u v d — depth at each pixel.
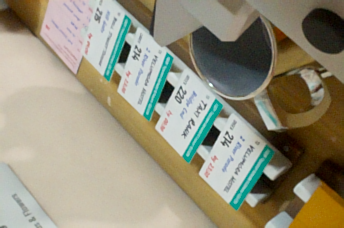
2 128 0.673
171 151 0.686
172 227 0.650
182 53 0.606
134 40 0.607
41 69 0.774
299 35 0.071
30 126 0.690
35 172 0.641
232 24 0.085
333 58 0.070
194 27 0.104
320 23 0.063
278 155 0.546
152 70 0.602
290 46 0.409
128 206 0.651
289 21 0.071
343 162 0.520
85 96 0.764
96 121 0.736
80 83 0.780
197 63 0.449
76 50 0.756
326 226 0.503
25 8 0.817
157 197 0.675
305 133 0.540
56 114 0.720
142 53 0.605
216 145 0.569
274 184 0.571
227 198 0.580
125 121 0.732
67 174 0.655
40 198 0.618
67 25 0.754
